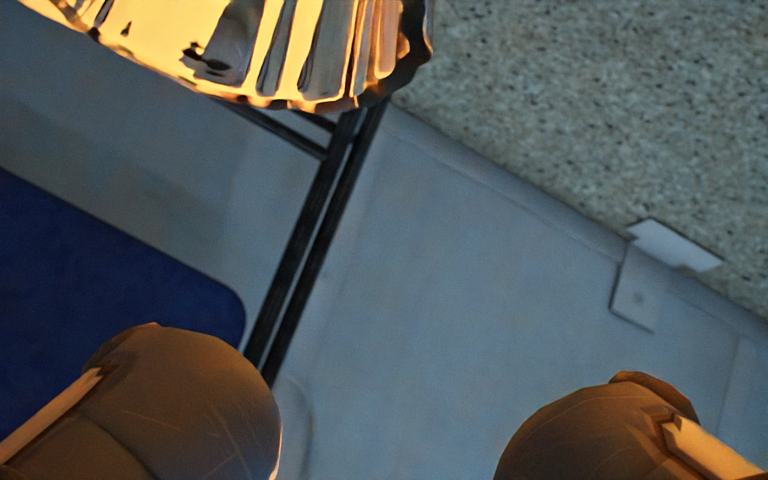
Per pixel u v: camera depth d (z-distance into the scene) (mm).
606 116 2542
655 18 2336
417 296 2618
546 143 2637
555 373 2697
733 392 2832
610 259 2780
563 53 2449
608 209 2738
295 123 2585
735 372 2841
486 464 2615
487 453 2620
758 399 2852
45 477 152
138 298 2306
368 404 2549
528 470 164
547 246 2734
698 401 2800
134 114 2479
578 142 2613
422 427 2581
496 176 2714
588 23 2381
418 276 2625
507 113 2600
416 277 2623
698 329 2827
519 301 2693
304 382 2511
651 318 2784
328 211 2415
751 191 2599
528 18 2406
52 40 2447
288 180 2562
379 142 2639
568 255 2747
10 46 2419
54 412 158
